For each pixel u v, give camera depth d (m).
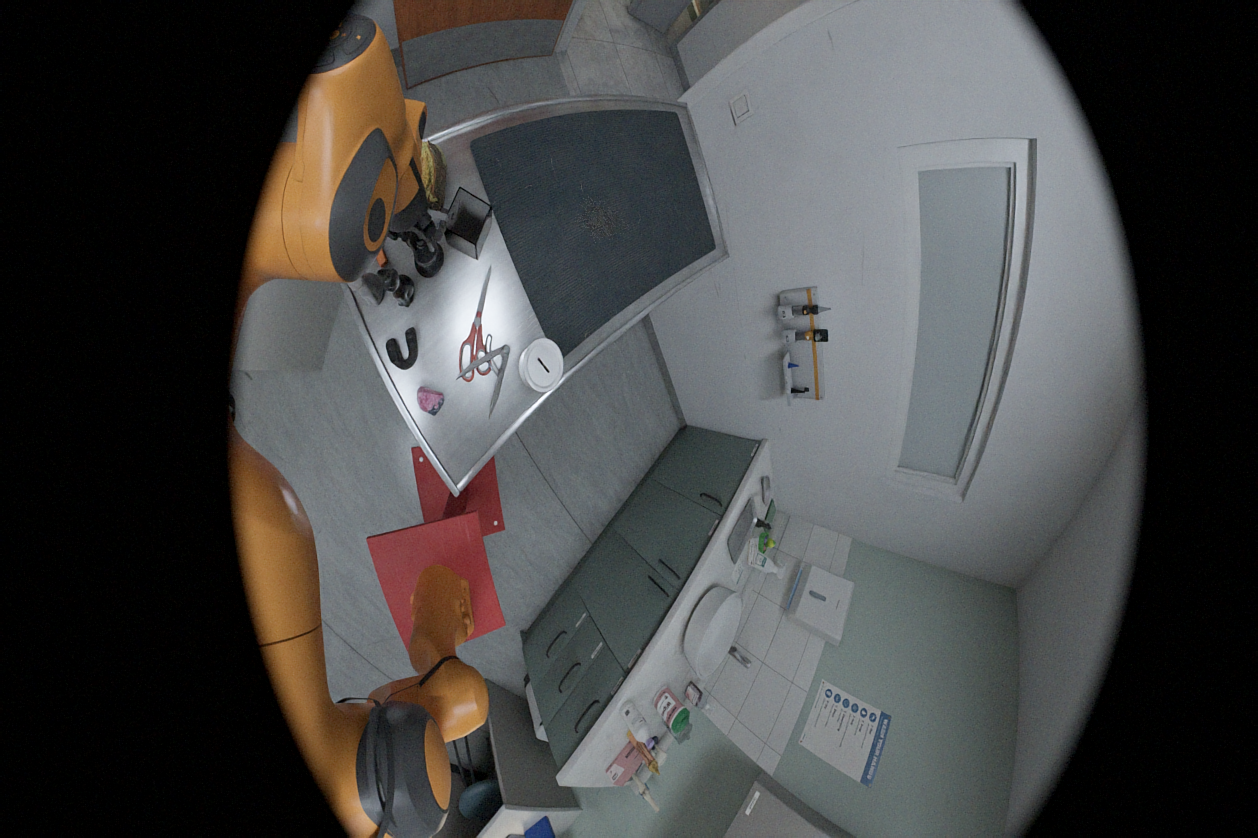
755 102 0.605
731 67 0.560
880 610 1.005
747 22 1.041
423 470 0.769
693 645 0.925
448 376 0.363
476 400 0.415
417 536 0.383
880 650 0.877
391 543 0.326
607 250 0.606
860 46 0.322
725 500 1.325
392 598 0.313
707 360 1.496
